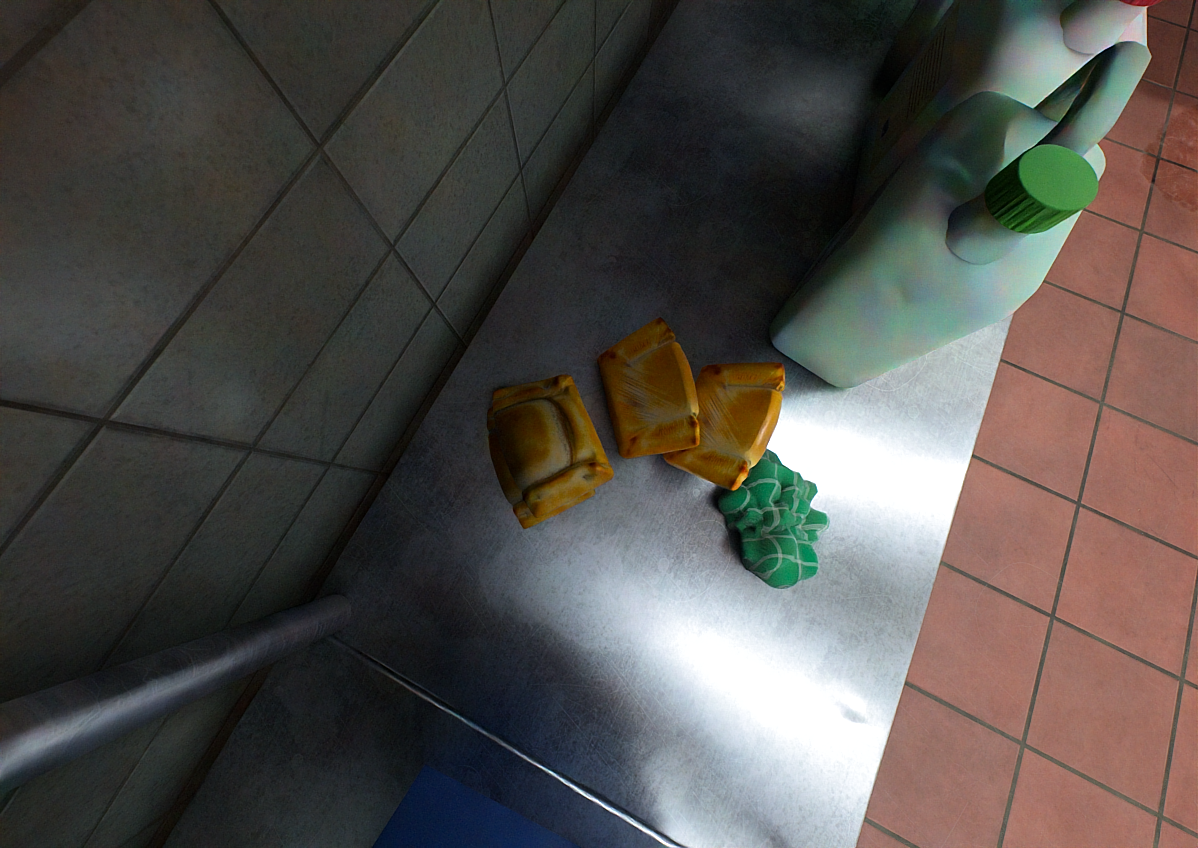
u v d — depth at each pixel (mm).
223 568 344
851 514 473
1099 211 824
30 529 210
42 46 149
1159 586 664
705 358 517
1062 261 799
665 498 478
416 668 438
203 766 449
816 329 436
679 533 469
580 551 465
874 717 426
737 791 412
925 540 466
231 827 406
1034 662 639
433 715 428
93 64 161
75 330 192
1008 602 659
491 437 469
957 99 398
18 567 213
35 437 196
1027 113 324
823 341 444
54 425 200
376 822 407
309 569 464
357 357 378
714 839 403
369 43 257
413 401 507
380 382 427
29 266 170
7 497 196
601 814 408
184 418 257
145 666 250
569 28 451
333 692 433
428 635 445
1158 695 628
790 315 457
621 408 470
